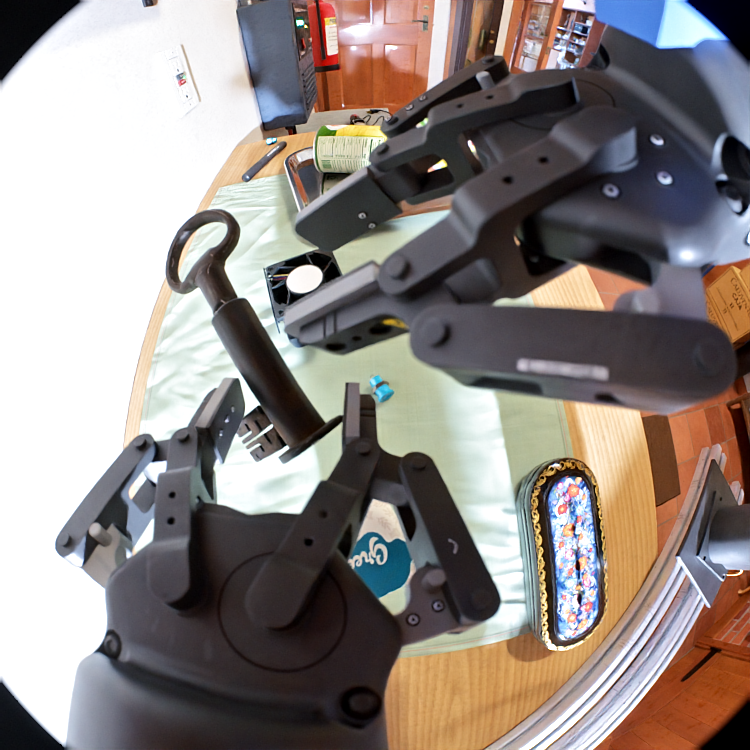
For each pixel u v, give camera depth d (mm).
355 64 1371
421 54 1302
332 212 94
